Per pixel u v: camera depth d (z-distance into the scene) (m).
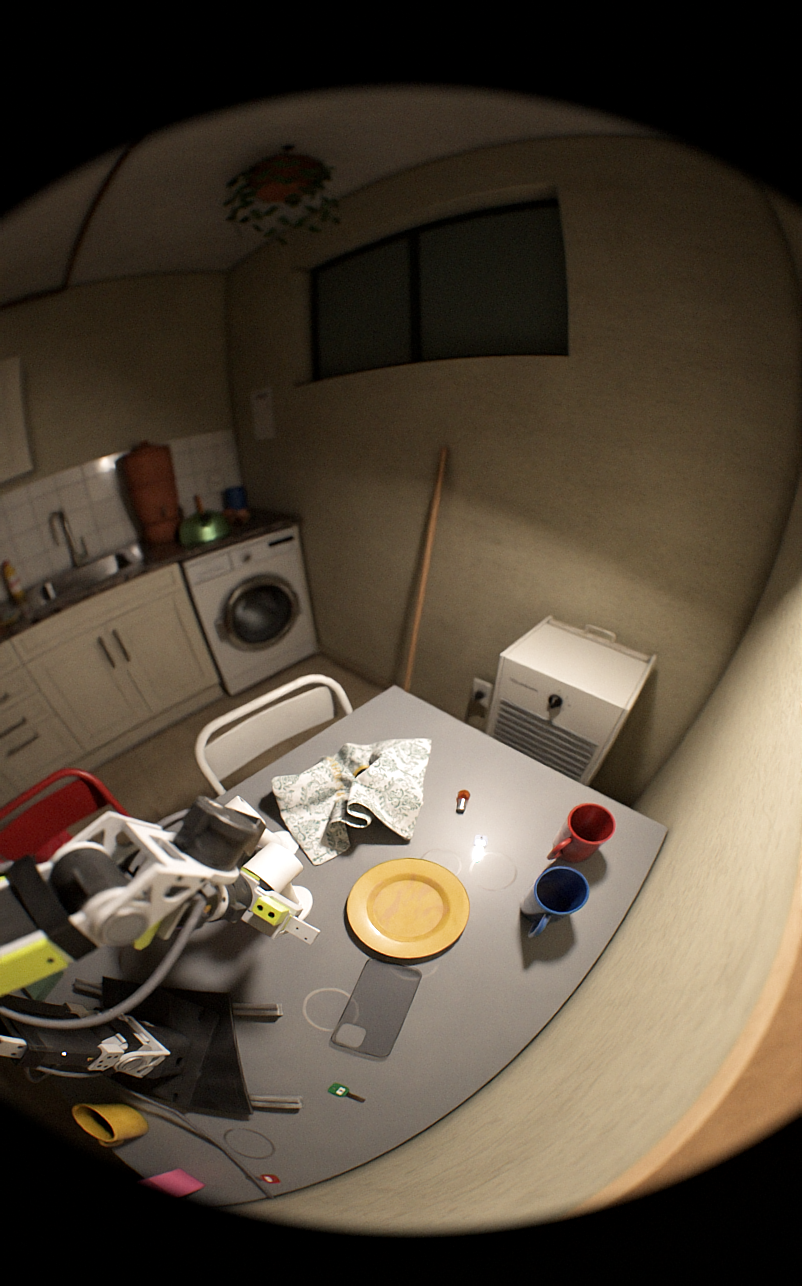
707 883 0.280
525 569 1.130
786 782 0.242
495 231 0.548
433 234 0.645
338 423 1.293
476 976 0.393
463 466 1.074
